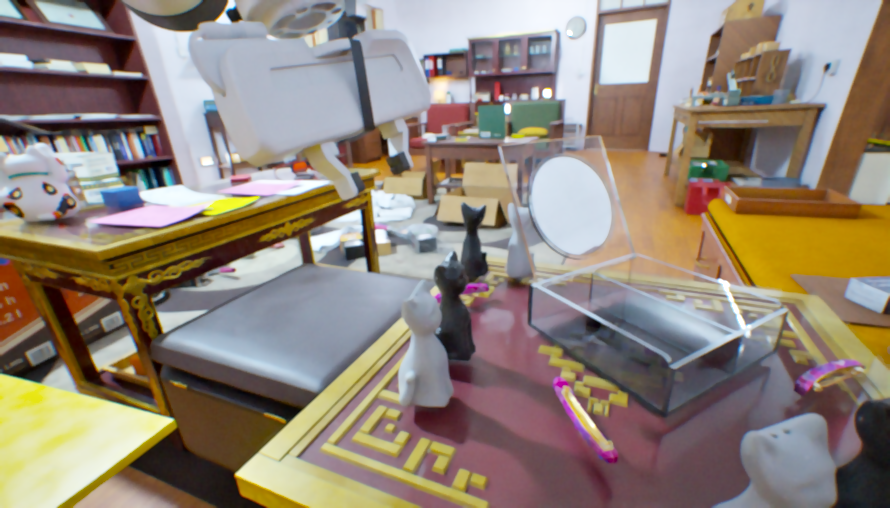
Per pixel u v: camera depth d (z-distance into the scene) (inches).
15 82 121.72
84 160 93.60
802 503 6.98
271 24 11.78
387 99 13.90
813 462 7.00
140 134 144.20
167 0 12.92
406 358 13.92
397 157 14.57
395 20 294.98
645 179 172.60
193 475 39.73
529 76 272.78
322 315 35.25
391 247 100.35
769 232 49.50
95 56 137.25
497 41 261.81
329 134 11.82
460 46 284.60
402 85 14.62
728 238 51.93
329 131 11.82
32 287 42.09
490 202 109.68
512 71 264.71
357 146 242.71
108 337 64.70
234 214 42.90
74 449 17.00
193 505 37.14
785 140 131.62
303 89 11.31
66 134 125.87
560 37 258.31
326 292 39.55
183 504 37.29
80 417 18.73
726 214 58.35
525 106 196.90
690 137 121.72
